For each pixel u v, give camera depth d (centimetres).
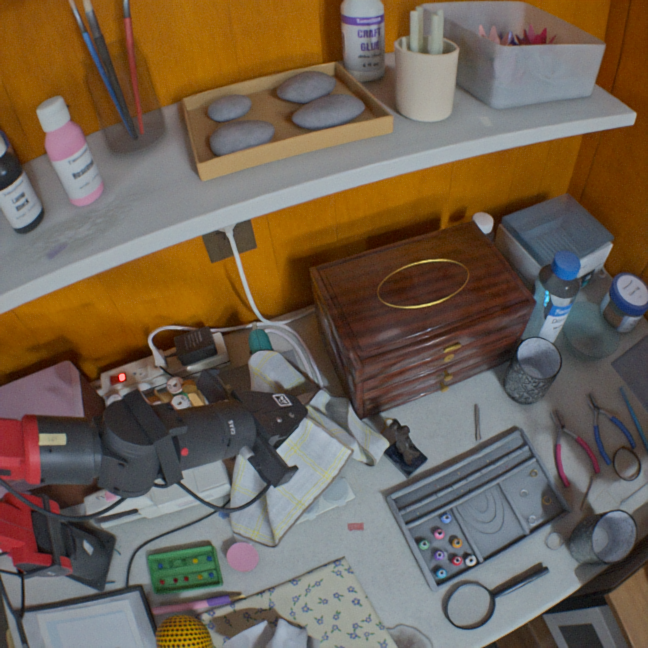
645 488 54.3
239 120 42.4
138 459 34.6
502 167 74.7
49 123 30.5
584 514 54.1
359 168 36.6
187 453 39.2
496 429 64.1
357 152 37.9
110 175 39.5
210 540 57.2
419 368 60.1
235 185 36.3
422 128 39.8
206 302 73.3
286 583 53.1
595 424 61.7
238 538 57.1
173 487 58.3
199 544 56.9
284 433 48.4
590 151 75.2
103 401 70.5
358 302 60.1
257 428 47.1
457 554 53.2
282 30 45.6
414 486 59.1
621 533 47.5
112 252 33.4
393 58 50.4
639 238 70.6
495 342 62.7
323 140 37.9
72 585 52.2
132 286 65.0
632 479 55.0
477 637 45.9
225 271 70.0
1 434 29.5
